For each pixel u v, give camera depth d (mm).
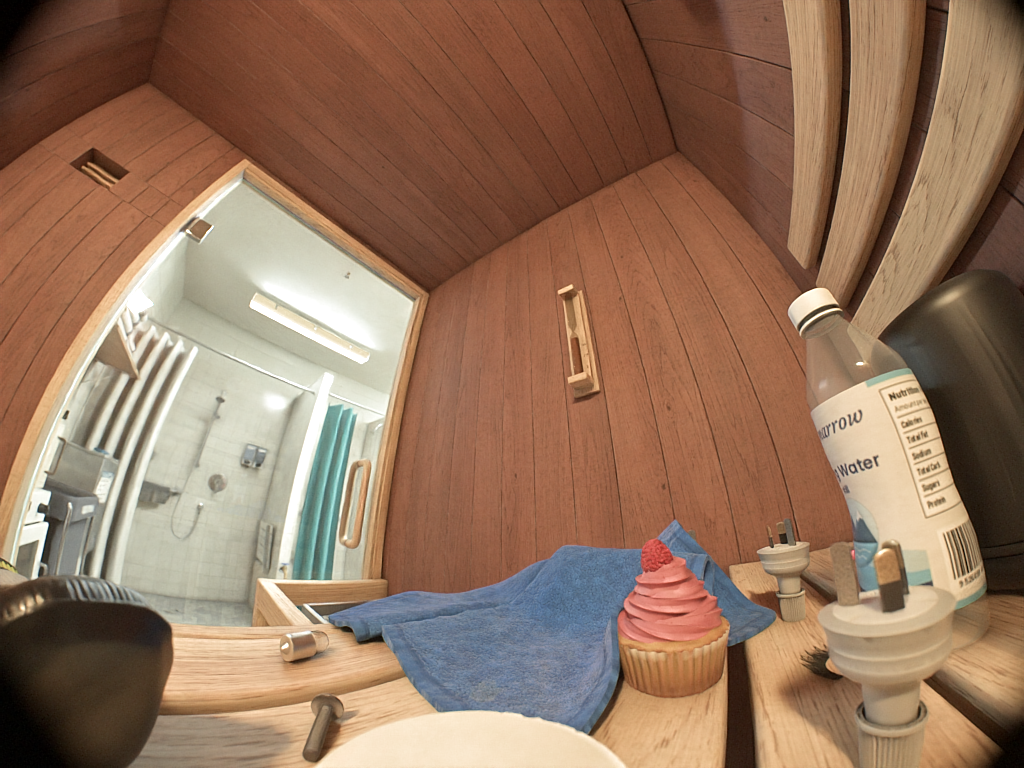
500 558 554
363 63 522
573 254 836
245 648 93
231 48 373
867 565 79
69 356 238
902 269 155
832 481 294
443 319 1130
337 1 369
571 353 649
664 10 321
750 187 445
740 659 260
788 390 382
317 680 89
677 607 111
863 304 230
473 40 512
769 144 313
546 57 556
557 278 830
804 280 391
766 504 340
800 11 107
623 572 210
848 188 186
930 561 52
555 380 676
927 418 74
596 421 571
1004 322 51
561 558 250
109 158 287
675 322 560
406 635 143
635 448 501
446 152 784
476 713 61
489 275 1068
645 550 146
